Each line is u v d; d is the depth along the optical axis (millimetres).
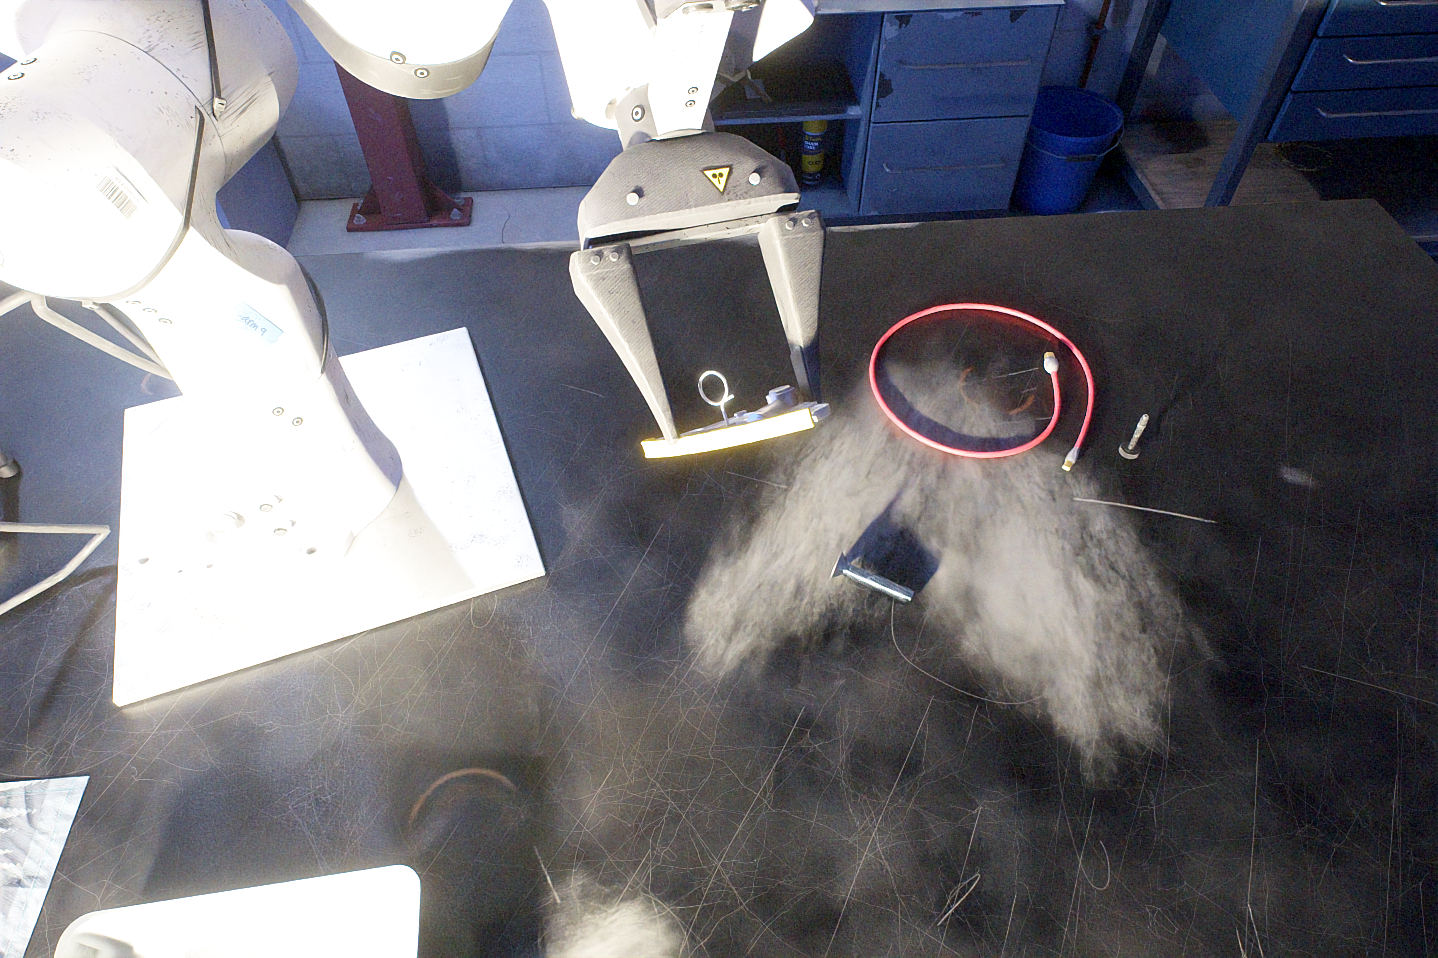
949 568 761
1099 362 922
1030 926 583
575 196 2724
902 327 958
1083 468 831
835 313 973
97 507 808
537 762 655
